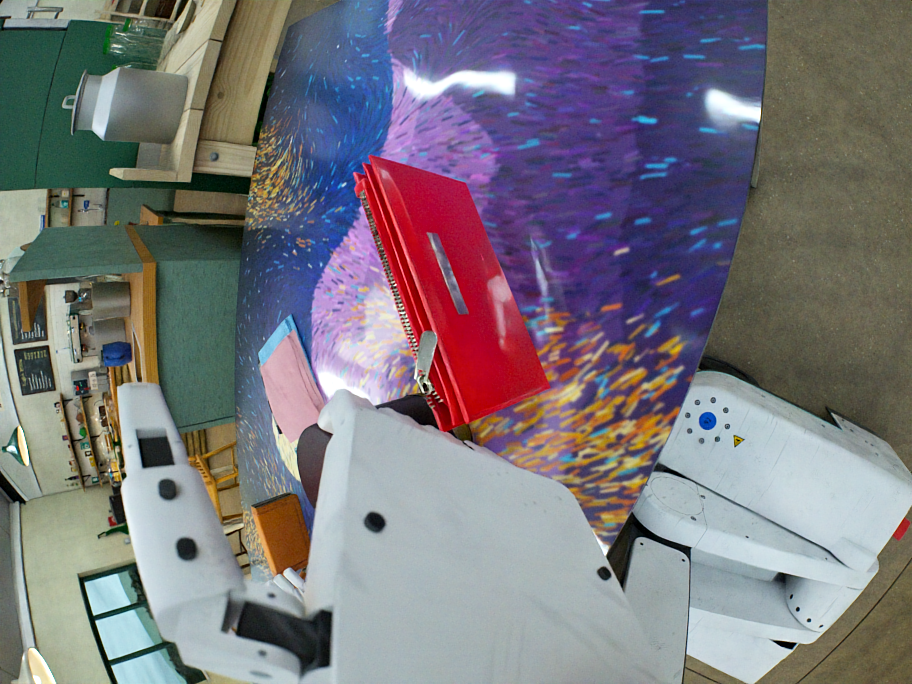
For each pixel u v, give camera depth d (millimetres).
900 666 391
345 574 58
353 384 474
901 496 329
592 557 100
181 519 57
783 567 419
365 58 411
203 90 600
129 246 741
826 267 648
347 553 62
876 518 357
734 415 523
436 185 301
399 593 60
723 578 554
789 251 703
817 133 599
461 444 154
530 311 317
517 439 337
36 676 769
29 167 840
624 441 277
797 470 456
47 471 3608
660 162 237
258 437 698
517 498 108
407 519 78
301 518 618
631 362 270
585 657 65
